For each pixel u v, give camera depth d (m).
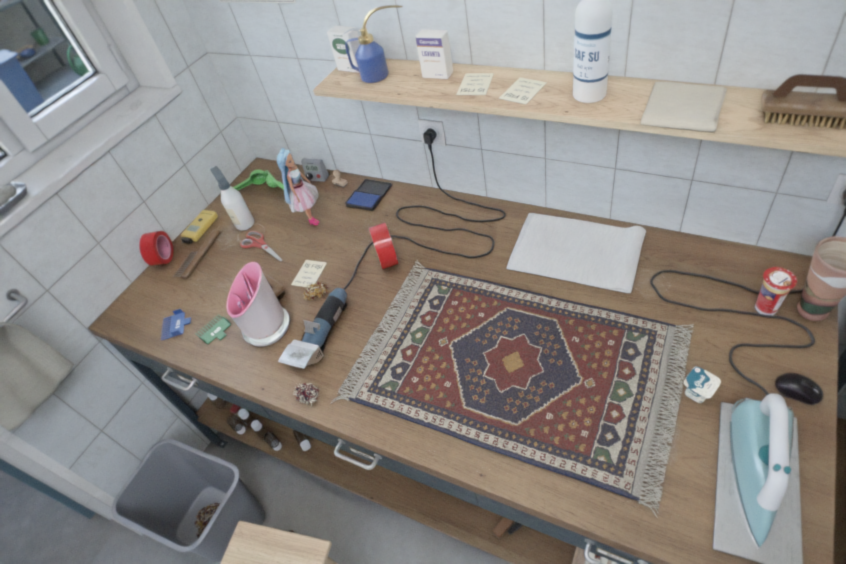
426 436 1.249
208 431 2.206
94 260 1.642
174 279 1.749
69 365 1.551
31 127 1.507
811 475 1.056
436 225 1.712
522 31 1.303
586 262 1.505
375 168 1.899
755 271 1.399
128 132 1.634
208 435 2.211
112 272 1.706
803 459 1.078
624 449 1.143
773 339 1.264
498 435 1.211
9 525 2.182
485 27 1.336
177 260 1.810
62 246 1.544
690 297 1.380
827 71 1.081
